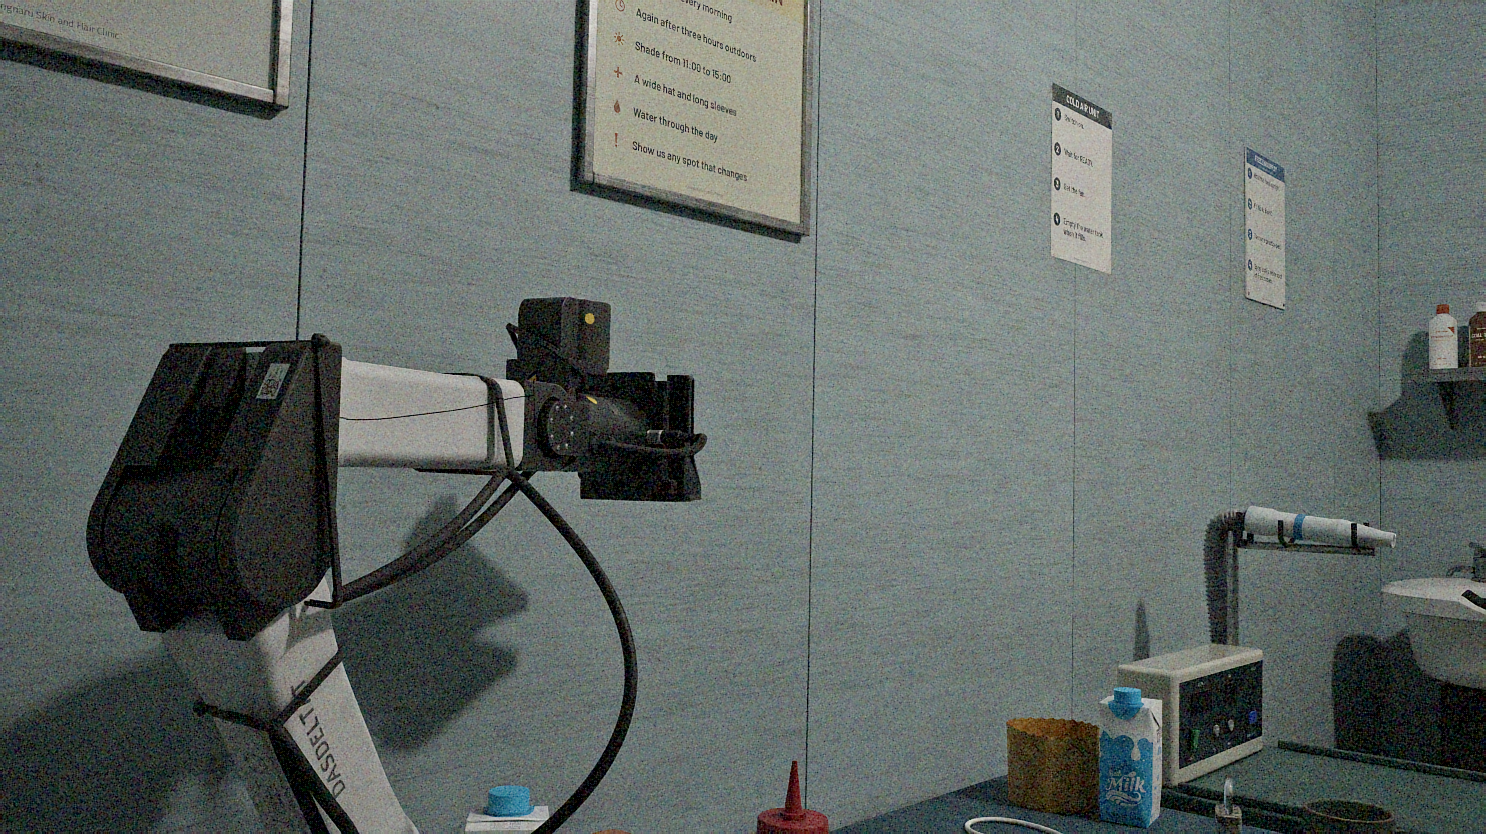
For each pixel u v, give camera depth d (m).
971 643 1.543
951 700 1.507
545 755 1.045
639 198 1.139
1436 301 2.810
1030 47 1.687
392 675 0.938
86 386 0.780
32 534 0.754
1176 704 1.493
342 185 0.916
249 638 0.518
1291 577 2.413
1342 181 2.710
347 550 0.913
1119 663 1.848
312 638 0.562
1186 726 1.510
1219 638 1.793
